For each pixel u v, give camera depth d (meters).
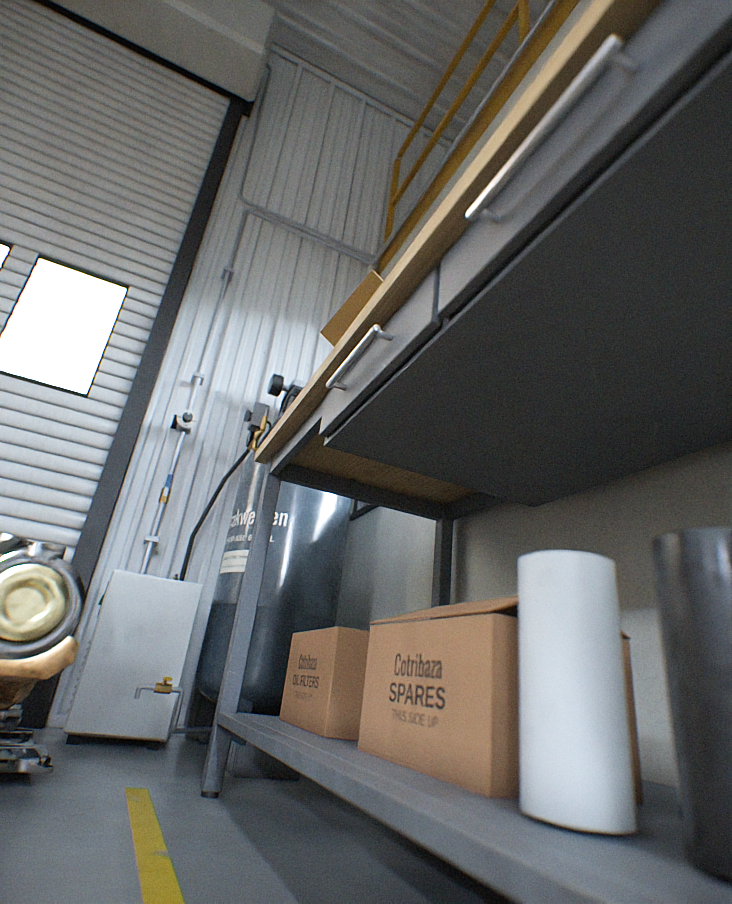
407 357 0.848
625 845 0.432
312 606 2.024
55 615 0.836
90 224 2.731
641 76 0.467
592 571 0.535
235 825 1.034
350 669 1.042
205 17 3.033
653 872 0.364
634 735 0.687
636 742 0.685
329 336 1.377
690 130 0.457
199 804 1.158
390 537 2.262
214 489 2.618
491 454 1.096
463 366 0.818
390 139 4.096
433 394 0.904
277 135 3.620
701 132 0.457
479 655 0.652
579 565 0.537
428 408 0.950
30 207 2.630
